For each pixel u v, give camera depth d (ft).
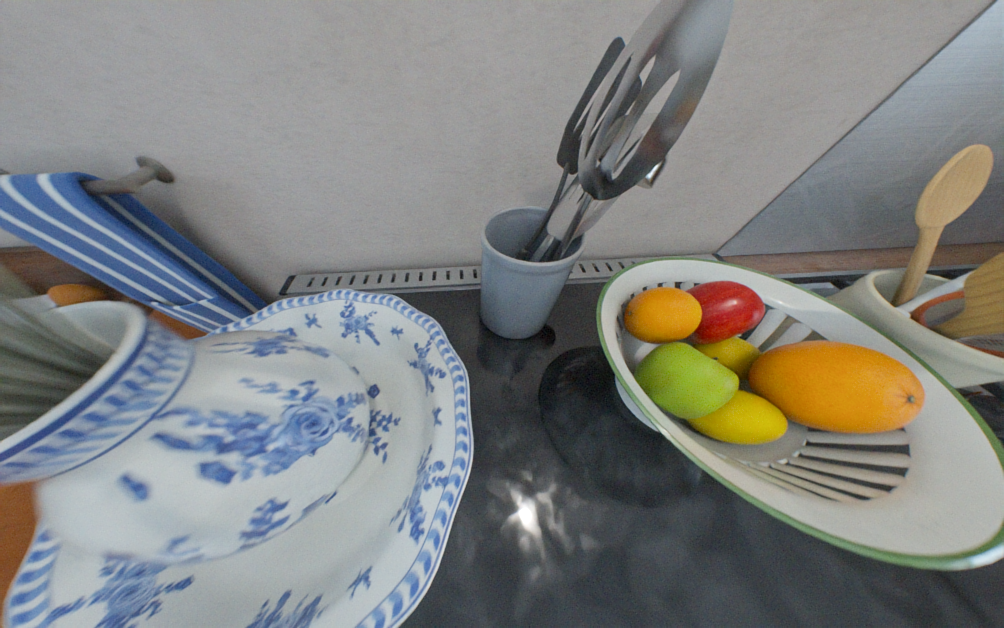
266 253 1.482
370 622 0.449
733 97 0.962
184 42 0.766
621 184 0.497
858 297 0.808
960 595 0.670
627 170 0.467
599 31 0.795
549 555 0.736
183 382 0.347
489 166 1.130
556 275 0.839
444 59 0.830
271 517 0.432
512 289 0.909
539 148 1.077
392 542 0.548
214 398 0.376
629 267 0.939
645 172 0.459
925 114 1.039
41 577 0.492
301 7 0.722
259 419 0.403
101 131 0.942
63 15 0.711
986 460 0.530
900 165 1.224
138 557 0.342
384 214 1.306
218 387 0.386
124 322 0.360
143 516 0.324
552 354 1.173
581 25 0.782
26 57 0.774
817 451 0.681
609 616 0.659
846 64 0.898
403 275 1.540
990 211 1.505
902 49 0.872
